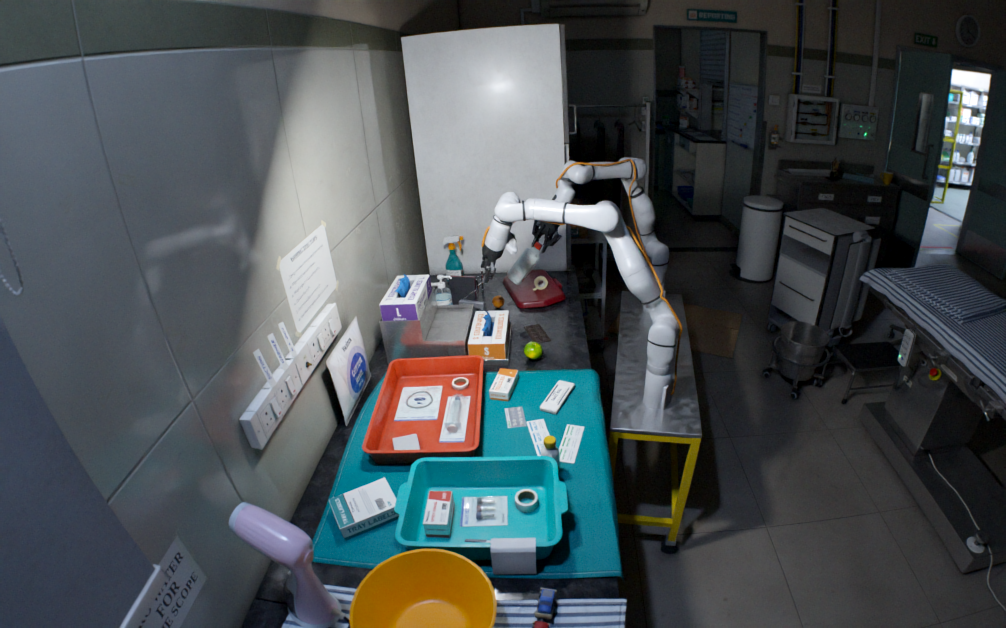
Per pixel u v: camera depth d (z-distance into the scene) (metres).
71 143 0.532
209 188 0.865
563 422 1.392
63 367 0.532
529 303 2.022
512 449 1.312
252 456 0.995
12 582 0.365
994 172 3.610
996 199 3.633
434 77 1.969
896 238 3.952
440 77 1.967
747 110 4.310
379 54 1.854
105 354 0.611
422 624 0.871
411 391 1.572
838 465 2.106
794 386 2.569
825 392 2.609
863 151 3.964
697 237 5.015
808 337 2.692
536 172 2.134
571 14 3.669
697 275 4.175
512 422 1.411
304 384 1.262
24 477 0.409
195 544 0.772
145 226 0.696
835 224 2.658
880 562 1.594
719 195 5.309
